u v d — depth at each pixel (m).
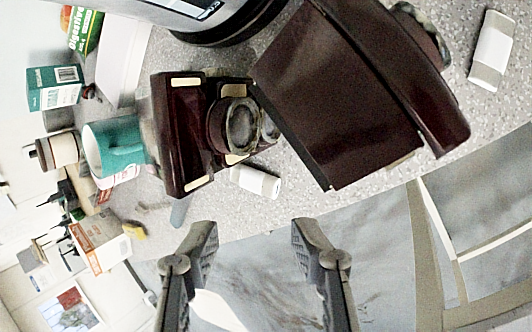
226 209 0.277
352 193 0.190
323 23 0.059
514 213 0.682
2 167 0.559
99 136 0.228
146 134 0.126
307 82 0.070
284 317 1.705
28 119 0.509
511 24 0.081
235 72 0.214
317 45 0.063
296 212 0.226
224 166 0.139
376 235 1.104
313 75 0.068
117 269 3.317
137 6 0.115
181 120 0.105
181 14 0.139
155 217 0.388
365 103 0.061
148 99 0.112
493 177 0.722
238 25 0.179
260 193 0.225
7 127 0.452
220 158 0.136
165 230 0.382
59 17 0.326
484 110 0.117
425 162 0.151
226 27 0.179
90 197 0.470
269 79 0.078
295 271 1.469
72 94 0.424
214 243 0.100
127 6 0.111
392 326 1.192
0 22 0.215
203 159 0.123
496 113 0.112
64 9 0.282
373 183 0.178
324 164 0.078
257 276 1.690
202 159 0.123
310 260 0.075
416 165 0.156
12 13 0.225
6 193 0.669
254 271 1.688
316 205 0.212
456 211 0.852
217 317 2.357
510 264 0.715
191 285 0.069
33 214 1.162
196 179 0.121
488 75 0.102
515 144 0.633
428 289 0.224
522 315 0.096
